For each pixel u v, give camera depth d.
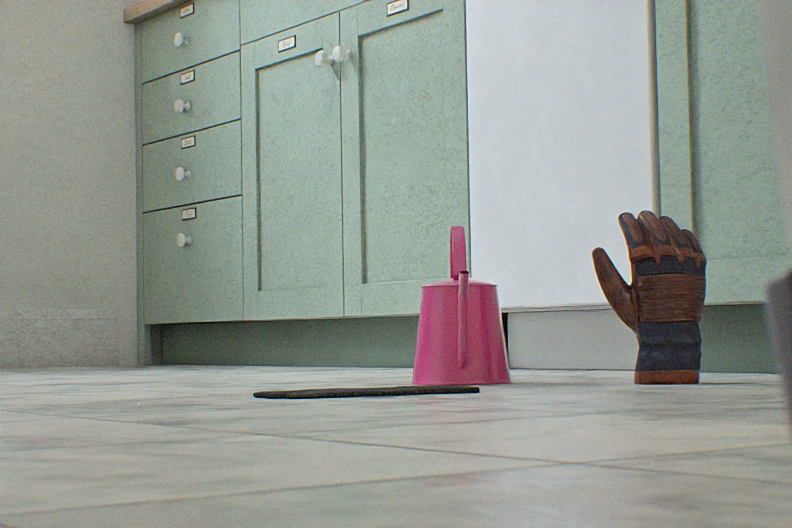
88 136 3.521
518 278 2.376
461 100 2.516
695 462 0.691
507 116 2.405
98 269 3.519
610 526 0.471
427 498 0.560
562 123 2.293
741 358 2.056
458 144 2.521
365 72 2.775
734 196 2.018
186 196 3.363
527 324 2.482
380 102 2.733
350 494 0.579
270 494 0.584
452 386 1.562
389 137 2.707
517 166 2.382
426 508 0.528
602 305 2.257
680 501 0.535
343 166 2.819
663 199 2.118
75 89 3.508
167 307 3.435
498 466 0.688
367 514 0.513
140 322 3.555
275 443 0.861
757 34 1.988
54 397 1.612
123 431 0.998
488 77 2.448
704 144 2.065
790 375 0.265
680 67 2.094
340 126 2.831
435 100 2.591
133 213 3.582
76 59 3.513
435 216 2.586
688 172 2.078
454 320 1.784
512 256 2.389
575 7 2.272
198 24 3.326
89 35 3.537
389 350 2.768
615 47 2.198
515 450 0.779
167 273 3.438
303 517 0.508
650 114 2.136
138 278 3.568
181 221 3.382
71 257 3.479
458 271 1.811
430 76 2.604
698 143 2.074
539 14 2.343
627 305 1.709
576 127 2.266
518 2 2.386
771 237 1.963
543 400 1.340
